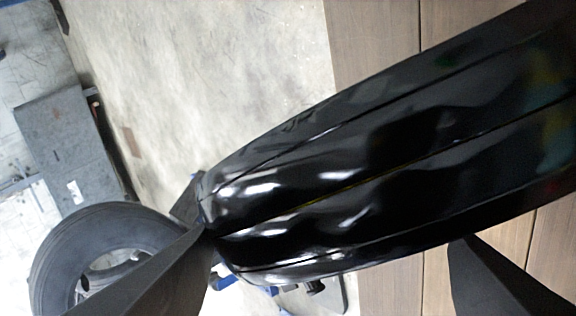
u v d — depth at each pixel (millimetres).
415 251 70
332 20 180
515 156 57
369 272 262
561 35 52
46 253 1911
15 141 3897
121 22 2364
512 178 59
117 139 3831
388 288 253
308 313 2274
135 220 2026
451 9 133
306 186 73
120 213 1985
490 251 93
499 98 55
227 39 1588
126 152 3788
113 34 2574
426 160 61
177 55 2008
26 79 3693
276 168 75
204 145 2309
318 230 76
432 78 57
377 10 157
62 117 3461
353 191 68
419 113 59
